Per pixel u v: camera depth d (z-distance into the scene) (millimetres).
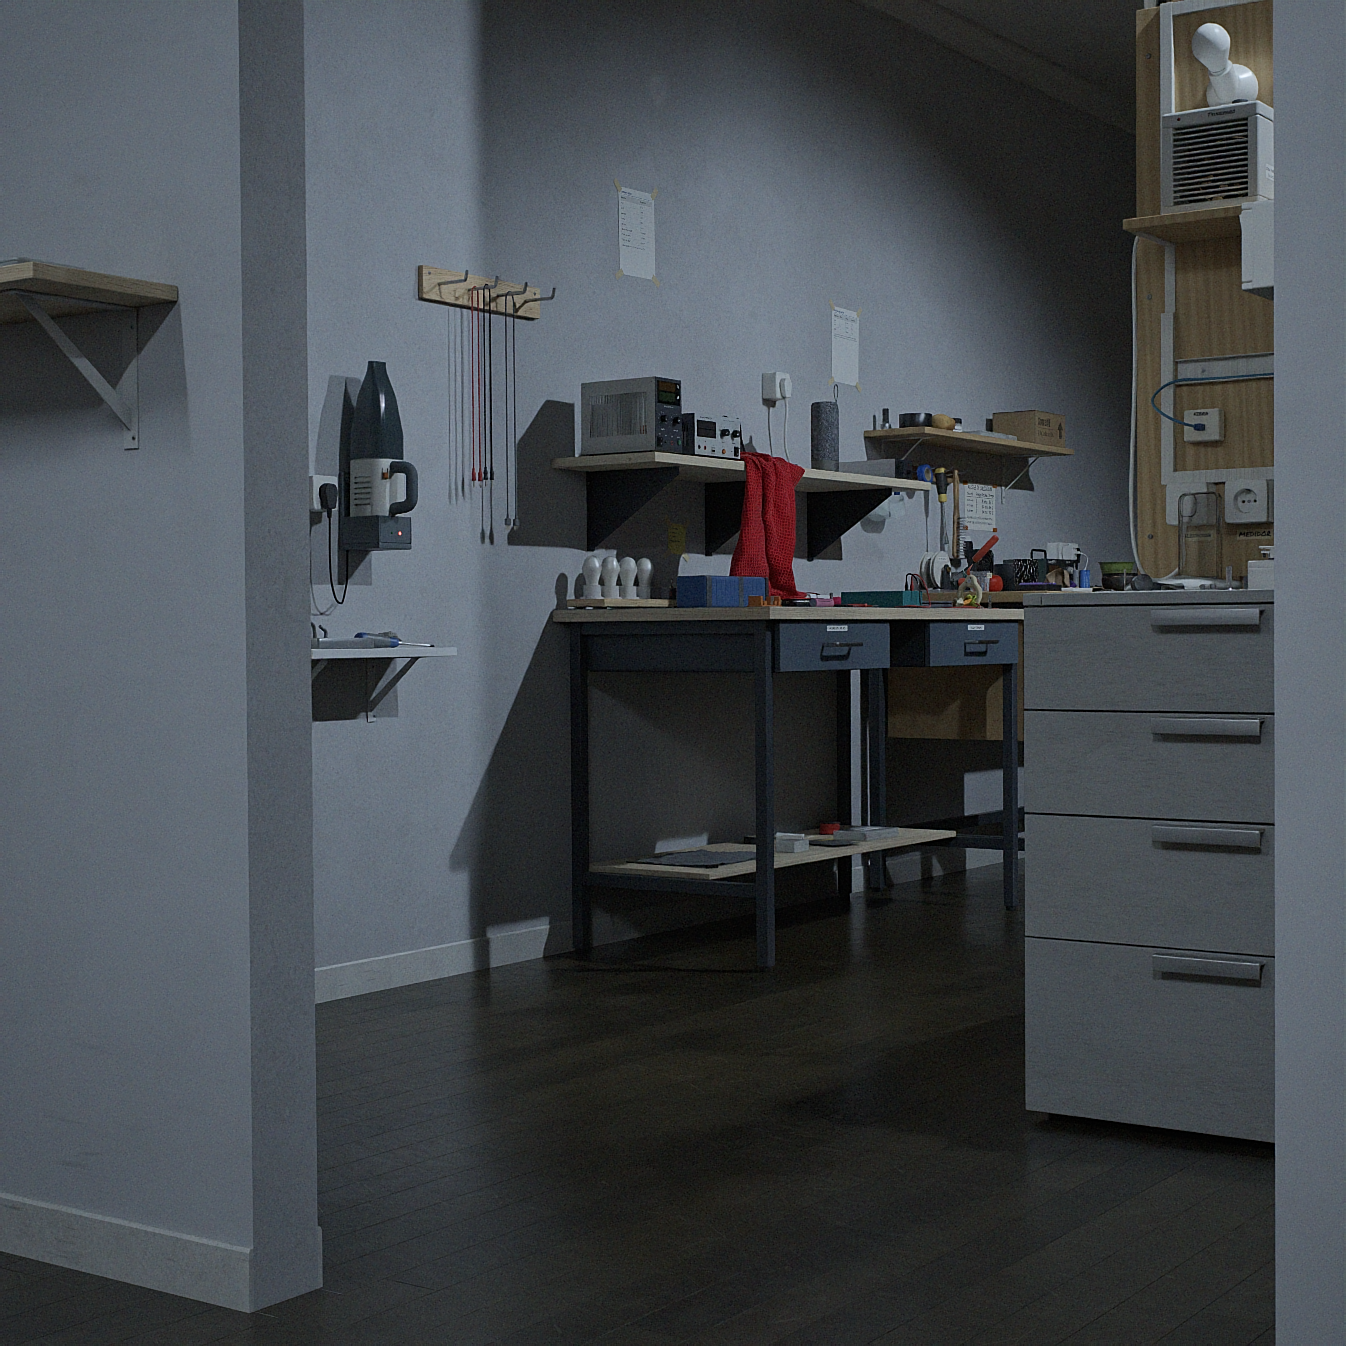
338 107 4376
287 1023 2400
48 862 2544
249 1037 2355
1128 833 3144
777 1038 3919
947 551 6562
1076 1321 2304
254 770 2356
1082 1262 2519
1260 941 3033
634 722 5231
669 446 4851
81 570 2498
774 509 5164
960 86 6614
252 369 2350
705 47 5467
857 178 6101
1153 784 3120
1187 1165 2969
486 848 4775
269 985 2376
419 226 4580
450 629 4670
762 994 4396
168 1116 2433
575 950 4986
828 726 5987
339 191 4380
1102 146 7492
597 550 5104
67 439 2507
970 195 6673
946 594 5937
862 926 5395
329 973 4360
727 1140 3136
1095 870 3175
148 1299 2406
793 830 5838
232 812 2362
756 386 5673
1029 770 3233
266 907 2372
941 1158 3020
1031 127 7026
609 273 5137
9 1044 2593
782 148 5771
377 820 4484
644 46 5249
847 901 5896
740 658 4732
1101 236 7489
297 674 2409
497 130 4791
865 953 4944
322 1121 3279
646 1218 2722
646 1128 3216
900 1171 2949
